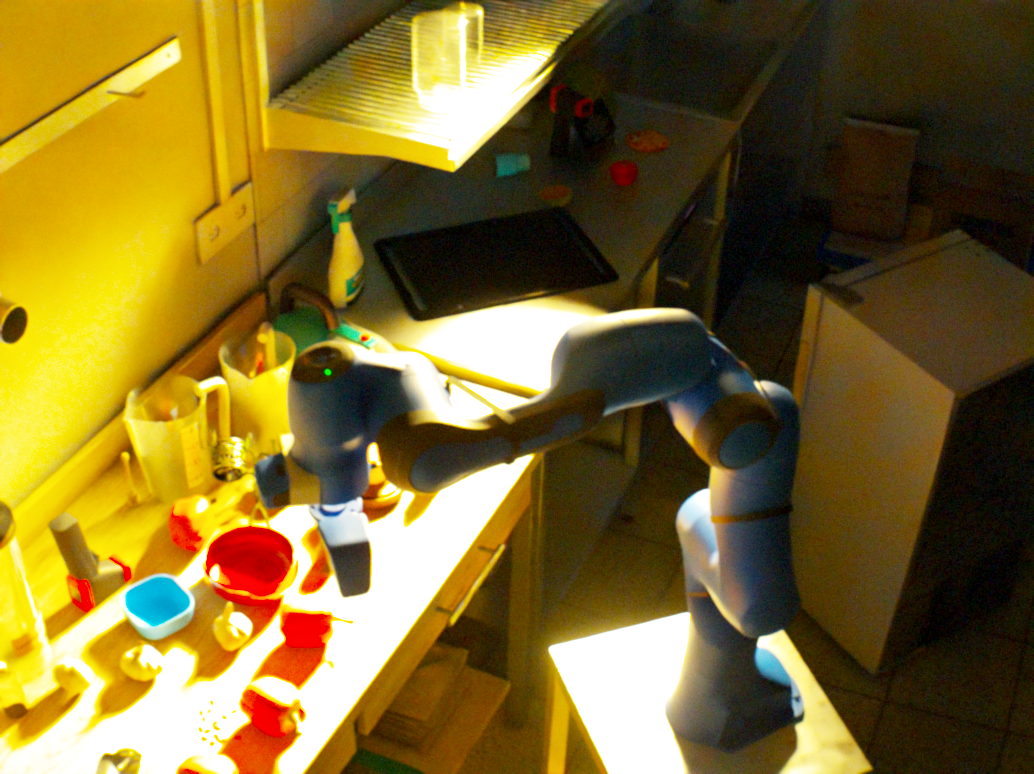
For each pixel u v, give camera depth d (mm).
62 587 2019
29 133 1941
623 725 1964
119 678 1860
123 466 2280
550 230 2902
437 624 2167
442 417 1404
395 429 1400
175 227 2356
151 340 2362
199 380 2480
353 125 2424
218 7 2321
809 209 4747
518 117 3323
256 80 2464
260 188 2574
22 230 1982
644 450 3443
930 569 2765
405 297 2683
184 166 2340
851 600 2910
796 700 1986
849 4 4336
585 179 3123
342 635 1947
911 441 2613
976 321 2675
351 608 1996
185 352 2472
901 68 4351
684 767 1886
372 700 1982
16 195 1952
